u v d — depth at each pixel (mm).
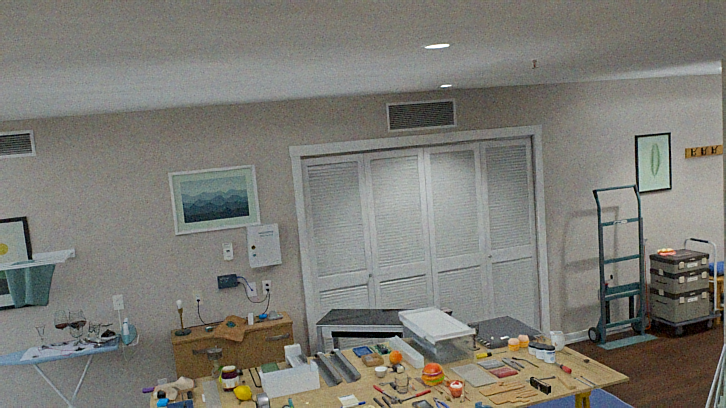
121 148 4561
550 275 5844
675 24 2187
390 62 2728
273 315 4840
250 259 4845
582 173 5849
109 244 4598
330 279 5198
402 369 3570
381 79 3624
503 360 3590
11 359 4124
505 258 5707
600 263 5733
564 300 5922
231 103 4679
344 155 5133
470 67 3308
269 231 4847
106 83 2570
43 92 2688
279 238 4998
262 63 2370
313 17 1527
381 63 2738
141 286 4699
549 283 5849
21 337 4466
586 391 3238
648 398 4676
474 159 5513
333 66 2696
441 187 5451
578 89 5747
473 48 2455
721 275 6184
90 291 4587
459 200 5512
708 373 5006
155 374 4793
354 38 1932
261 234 4831
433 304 5520
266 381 3356
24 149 4366
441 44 2215
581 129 5799
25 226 4385
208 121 4738
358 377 3516
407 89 4803
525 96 5578
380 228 5304
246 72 2636
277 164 4936
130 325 4516
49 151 4411
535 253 5804
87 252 4555
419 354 3678
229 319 4723
